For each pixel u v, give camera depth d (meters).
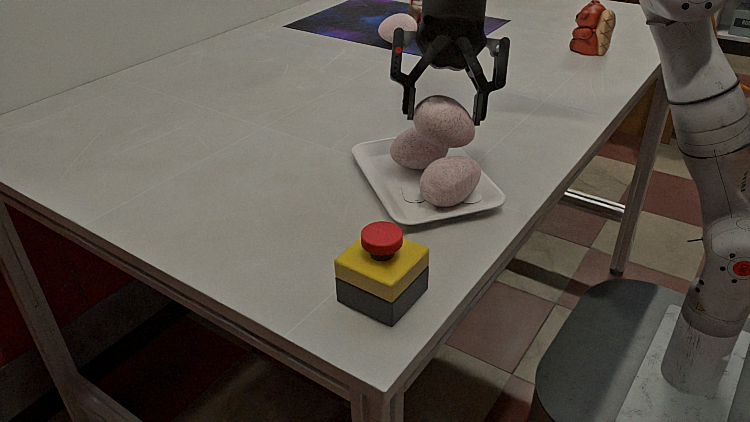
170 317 1.634
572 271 1.800
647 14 0.809
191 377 1.499
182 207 0.758
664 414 1.016
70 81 1.079
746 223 0.900
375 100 1.014
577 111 0.962
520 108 0.976
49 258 1.256
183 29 1.243
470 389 1.450
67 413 1.418
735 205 0.916
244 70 1.141
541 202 0.750
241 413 1.408
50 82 1.050
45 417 1.392
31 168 0.848
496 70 0.714
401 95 1.029
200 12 1.264
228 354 1.559
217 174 0.823
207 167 0.840
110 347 1.491
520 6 1.447
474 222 0.718
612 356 1.136
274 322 0.587
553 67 1.119
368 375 0.531
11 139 0.924
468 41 0.700
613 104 0.981
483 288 0.689
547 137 0.891
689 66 0.808
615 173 2.258
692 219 2.005
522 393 1.437
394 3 1.488
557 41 1.236
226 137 0.914
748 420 1.014
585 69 1.108
